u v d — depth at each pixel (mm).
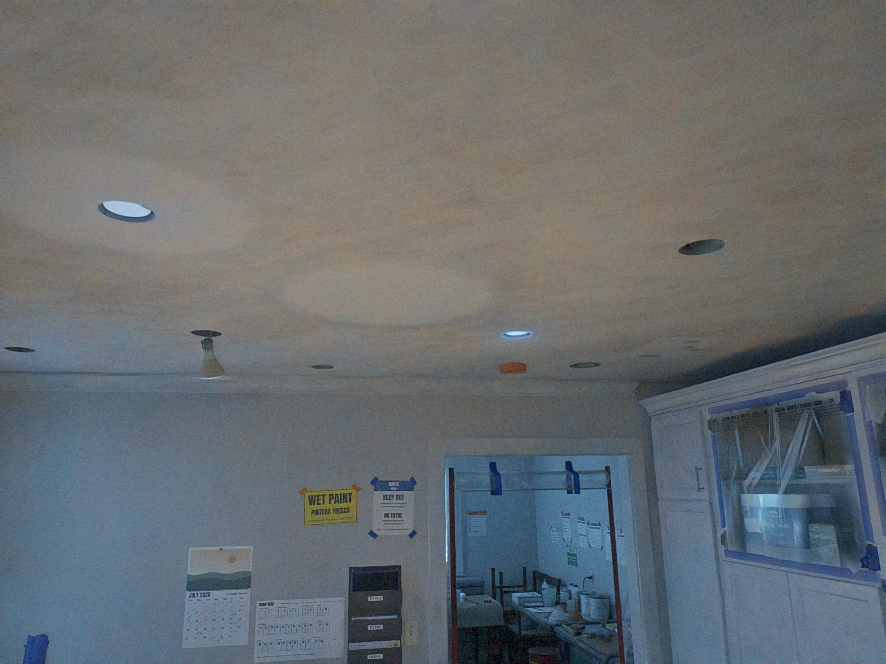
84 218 1402
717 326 2464
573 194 1327
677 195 1339
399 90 970
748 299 2108
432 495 3409
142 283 1846
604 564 5771
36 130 1061
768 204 1390
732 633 2935
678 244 1613
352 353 2845
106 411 3235
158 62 898
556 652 5953
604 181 1272
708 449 3192
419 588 3304
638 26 843
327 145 1122
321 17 818
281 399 3403
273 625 3141
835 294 2068
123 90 960
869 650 2211
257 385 3378
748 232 1543
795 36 867
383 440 3449
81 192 1281
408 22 829
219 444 3295
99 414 3226
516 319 2312
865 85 977
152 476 3202
